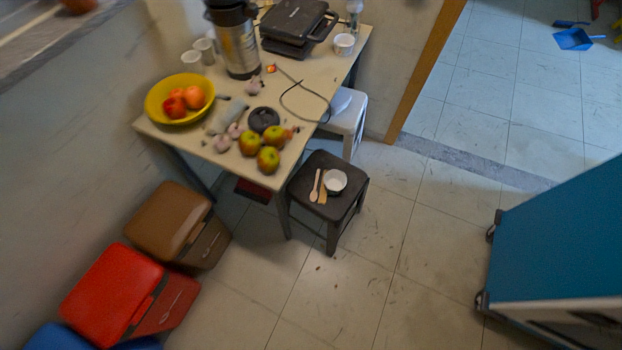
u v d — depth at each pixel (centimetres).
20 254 72.7
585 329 100.7
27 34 55.9
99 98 76.1
